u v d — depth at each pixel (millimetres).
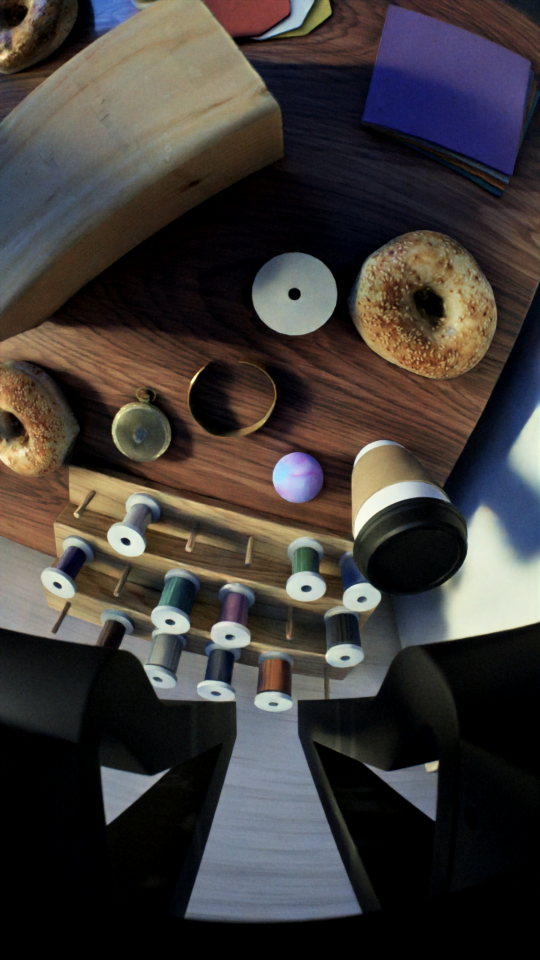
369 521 192
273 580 299
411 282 190
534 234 194
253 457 285
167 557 286
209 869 165
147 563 287
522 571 255
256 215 204
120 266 219
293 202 199
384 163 183
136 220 161
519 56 120
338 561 317
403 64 138
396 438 273
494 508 316
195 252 215
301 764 265
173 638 274
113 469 295
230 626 255
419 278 188
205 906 136
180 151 118
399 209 197
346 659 275
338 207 200
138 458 274
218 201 199
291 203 200
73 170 118
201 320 237
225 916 132
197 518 300
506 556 280
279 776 250
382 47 133
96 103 103
